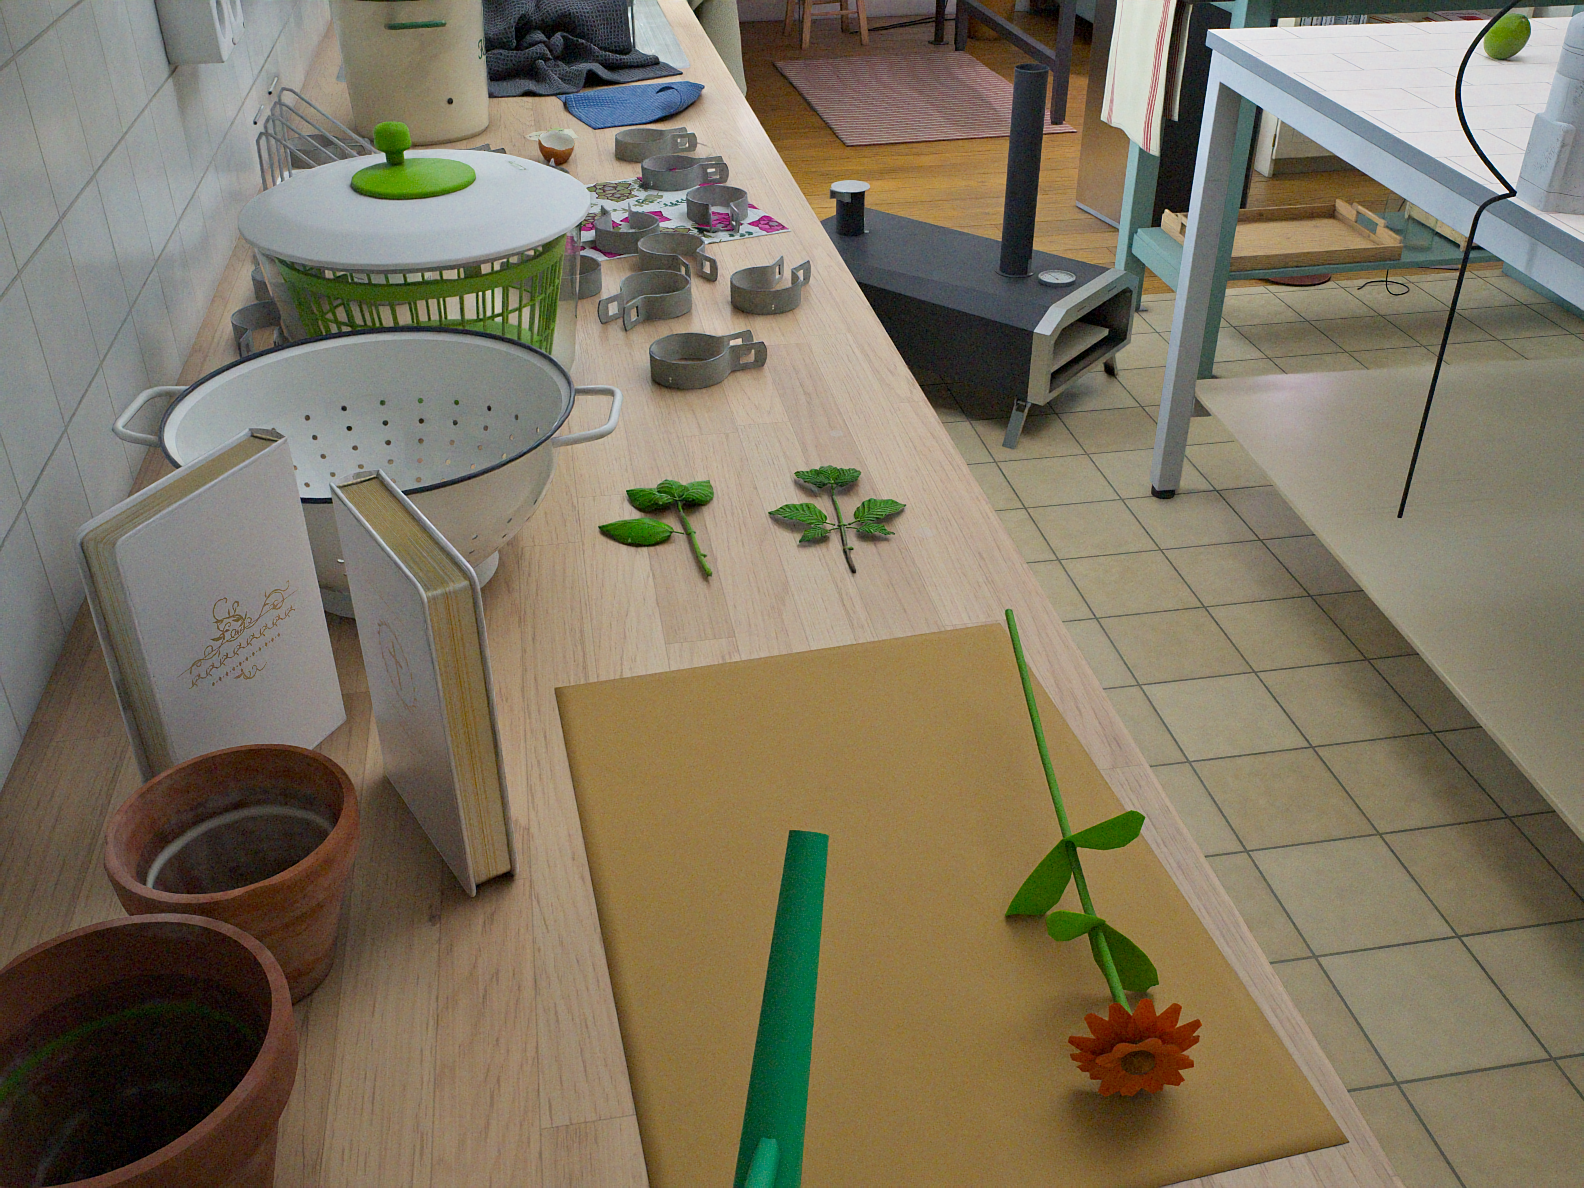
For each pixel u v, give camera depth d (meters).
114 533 0.639
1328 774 2.180
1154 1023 0.572
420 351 0.980
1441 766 2.196
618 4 2.062
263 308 1.273
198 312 1.281
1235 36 2.428
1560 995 1.819
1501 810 2.112
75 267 0.957
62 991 0.524
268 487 0.707
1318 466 2.511
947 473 1.050
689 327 1.282
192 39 1.259
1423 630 2.085
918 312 3.129
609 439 1.096
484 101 1.800
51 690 0.828
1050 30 6.617
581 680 0.835
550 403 0.933
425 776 0.688
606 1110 0.587
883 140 5.069
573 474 1.049
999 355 3.051
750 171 1.677
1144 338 3.593
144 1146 0.555
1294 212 3.631
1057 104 5.192
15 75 0.882
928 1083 0.598
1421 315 3.716
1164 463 2.855
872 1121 0.582
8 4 0.883
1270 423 2.654
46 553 0.852
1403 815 2.103
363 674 0.841
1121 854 0.712
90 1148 0.541
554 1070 0.604
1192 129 4.123
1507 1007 1.803
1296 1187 0.558
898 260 3.236
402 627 0.638
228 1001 0.534
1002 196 4.555
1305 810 2.111
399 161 1.116
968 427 3.174
